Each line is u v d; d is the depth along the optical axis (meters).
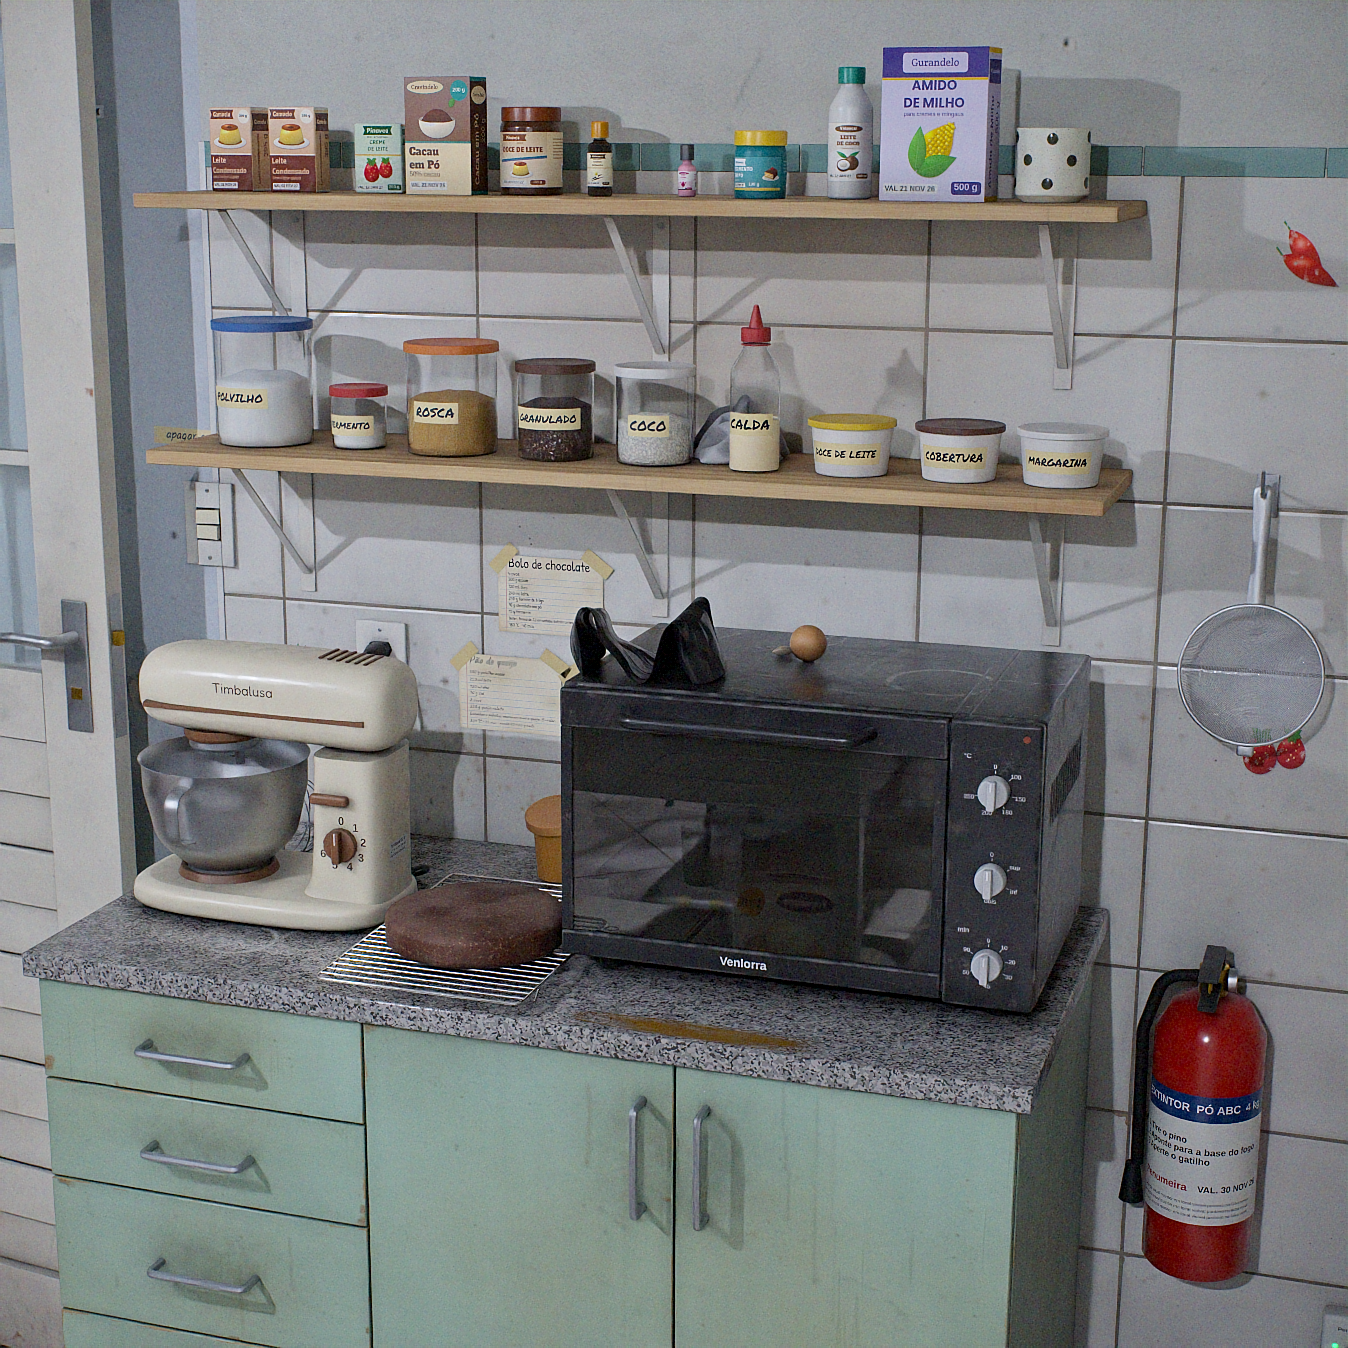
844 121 2.584
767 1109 2.415
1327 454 2.647
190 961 2.649
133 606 3.213
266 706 2.722
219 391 2.872
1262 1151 2.863
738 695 2.481
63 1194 2.745
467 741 3.092
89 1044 2.681
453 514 3.022
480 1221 2.562
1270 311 2.631
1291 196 2.596
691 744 2.497
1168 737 2.782
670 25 2.780
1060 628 2.795
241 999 2.588
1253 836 2.776
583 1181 2.507
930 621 2.846
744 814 2.495
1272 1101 2.844
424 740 3.113
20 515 3.239
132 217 3.075
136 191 3.064
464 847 3.077
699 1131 2.407
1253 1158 2.762
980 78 2.490
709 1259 2.479
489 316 2.942
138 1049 2.620
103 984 2.645
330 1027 2.568
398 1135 2.571
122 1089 2.682
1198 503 2.707
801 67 2.741
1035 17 2.641
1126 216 2.476
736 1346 2.493
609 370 2.906
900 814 2.437
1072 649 2.796
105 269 3.106
